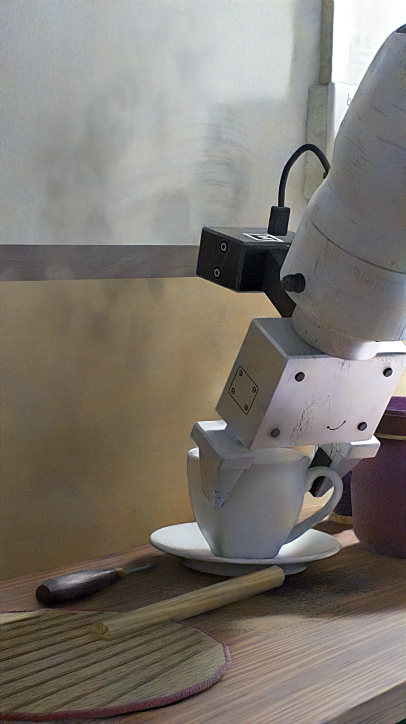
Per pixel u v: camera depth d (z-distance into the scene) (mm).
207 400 1137
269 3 1163
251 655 818
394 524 1053
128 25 1028
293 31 1194
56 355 995
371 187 864
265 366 929
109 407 1044
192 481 1011
